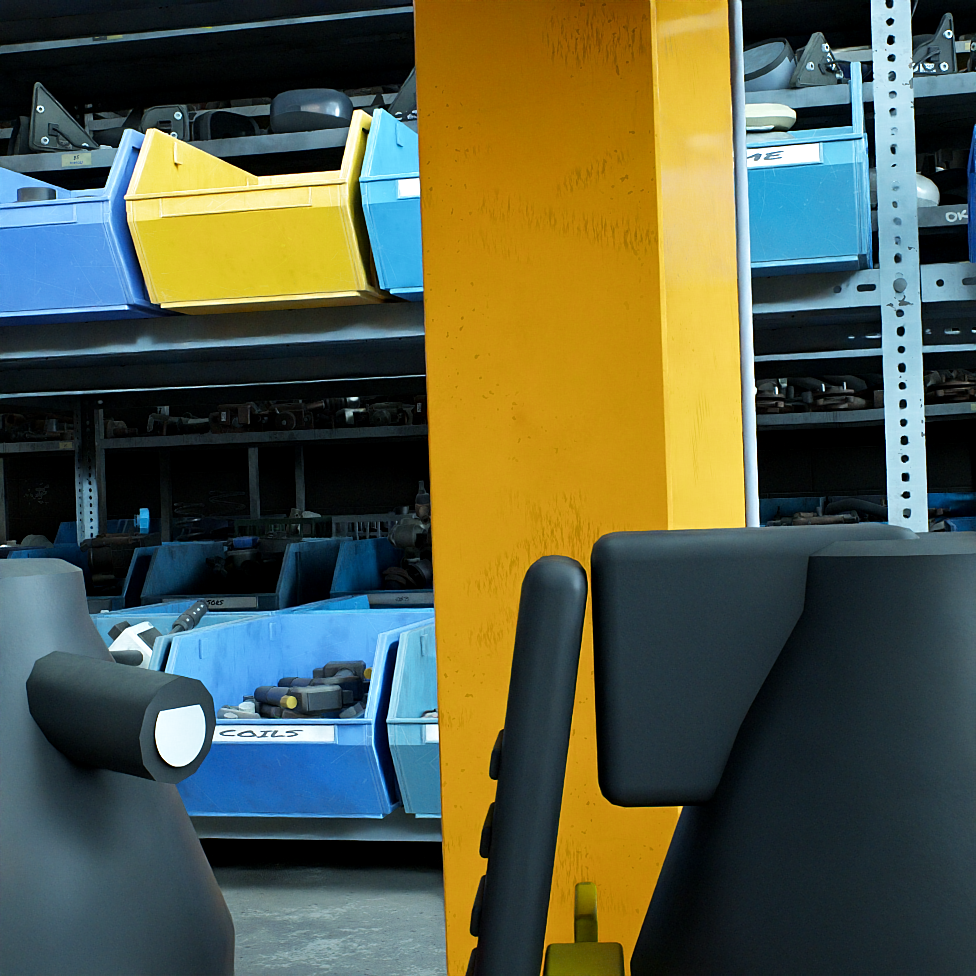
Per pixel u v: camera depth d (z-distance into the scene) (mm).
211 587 3934
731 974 238
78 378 2668
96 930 262
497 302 659
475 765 666
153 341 1977
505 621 659
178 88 4243
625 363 638
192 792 1881
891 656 241
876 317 2316
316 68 4093
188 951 275
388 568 3571
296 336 1936
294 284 1839
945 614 242
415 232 1780
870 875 230
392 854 2138
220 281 1853
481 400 662
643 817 638
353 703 1972
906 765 234
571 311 646
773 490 7864
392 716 1793
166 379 2634
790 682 248
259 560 3867
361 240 1839
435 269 669
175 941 273
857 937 228
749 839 243
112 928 264
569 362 647
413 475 8261
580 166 644
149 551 3735
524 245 654
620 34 636
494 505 661
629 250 636
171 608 2526
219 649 2012
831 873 233
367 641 2185
